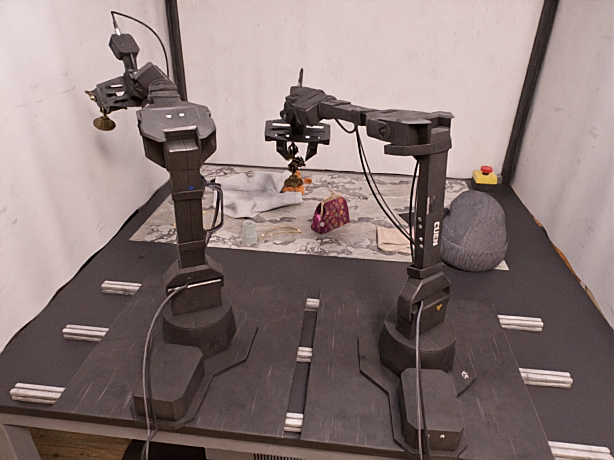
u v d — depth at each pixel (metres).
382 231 1.257
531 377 0.805
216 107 1.645
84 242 1.121
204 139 0.612
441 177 0.674
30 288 0.926
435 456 0.652
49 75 0.944
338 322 0.912
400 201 1.479
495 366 0.817
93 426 0.768
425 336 0.764
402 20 1.442
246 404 0.732
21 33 0.861
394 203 1.465
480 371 0.805
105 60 1.154
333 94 1.578
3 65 0.819
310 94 0.866
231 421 0.704
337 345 0.855
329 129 1.017
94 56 1.108
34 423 0.783
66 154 1.021
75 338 0.888
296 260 1.158
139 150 1.366
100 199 1.167
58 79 0.970
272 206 1.392
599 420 0.751
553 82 1.342
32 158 0.910
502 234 1.116
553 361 0.866
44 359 0.843
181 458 1.370
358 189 1.557
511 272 1.130
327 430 0.693
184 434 0.751
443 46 1.461
